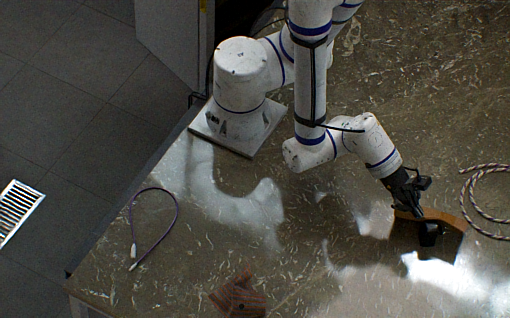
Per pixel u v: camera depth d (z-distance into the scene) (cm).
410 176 387.7
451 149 394.6
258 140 392.3
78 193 483.9
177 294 359.7
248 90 376.6
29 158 493.4
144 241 370.4
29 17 539.4
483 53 419.8
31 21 538.0
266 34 422.0
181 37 498.1
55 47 529.3
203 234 372.5
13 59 524.6
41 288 457.6
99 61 525.2
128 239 370.6
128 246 369.1
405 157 392.1
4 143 497.6
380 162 356.9
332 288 362.4
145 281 362.0
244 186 383.5
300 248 370.5
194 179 384.6
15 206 492.8
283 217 377.0
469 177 388.1
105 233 371.6
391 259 369.0
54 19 539.1
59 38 532.5
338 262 367.9
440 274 366.3
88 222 475.9
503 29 426.8
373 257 369.3
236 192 382.1
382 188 384.6
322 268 366.5
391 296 361.3
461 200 381.5
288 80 382.4
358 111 402.8
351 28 424.8
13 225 487.3
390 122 400.4
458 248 372.0
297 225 375.4
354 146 357.4
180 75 516.8
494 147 395.6
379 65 415.0
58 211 478.5
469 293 362.6
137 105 511.3
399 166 359.2
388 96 407.0
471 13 430.9
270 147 392.9
